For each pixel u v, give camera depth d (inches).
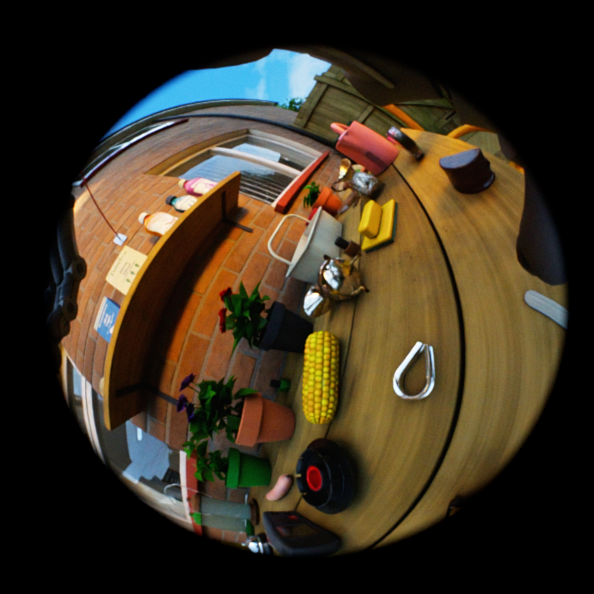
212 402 6.91
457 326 2.95
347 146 8.54
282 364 16.71
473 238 2.75
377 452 3.04
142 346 8.78
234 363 14.56
